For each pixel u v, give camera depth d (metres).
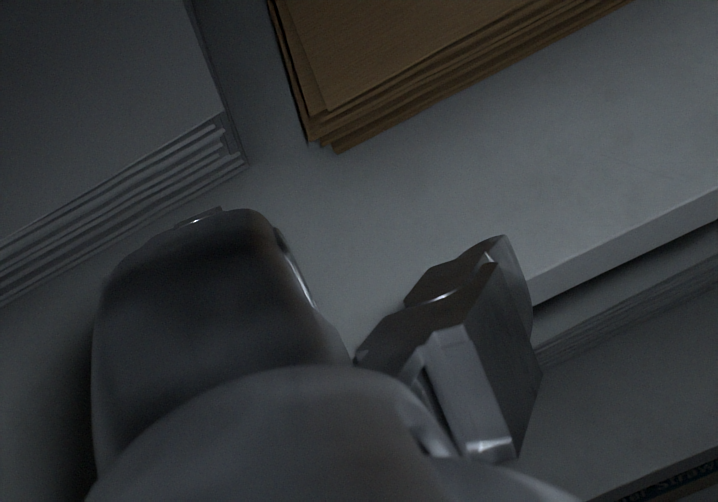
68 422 0.332
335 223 0.332
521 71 0.336
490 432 0.145
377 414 0.080
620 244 0.283
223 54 0.426
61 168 0.366
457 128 0.334
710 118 0.289
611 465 0.449
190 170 0.360
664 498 0.596
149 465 0.081
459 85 0.339
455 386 0.144
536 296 0.292
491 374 0.145
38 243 0.365
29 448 0.333
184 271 0.134
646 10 0.327
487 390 0.143
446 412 0.139
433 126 0.340
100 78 0.393
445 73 0.337
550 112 0.319
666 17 0.321
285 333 0.116
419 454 0.071
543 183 0.302
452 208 0.312
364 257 0.317
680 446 0.441
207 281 0.129
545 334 0.465
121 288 0.138
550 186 0.300
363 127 0.348
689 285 0.464
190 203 0.374
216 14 0.448
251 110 0.393
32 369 0.356
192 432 0.083
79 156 0.365
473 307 0.147
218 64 0.423
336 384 0.089
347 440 0.072
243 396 0.088
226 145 0.364
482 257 0.180
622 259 0.290
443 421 0.148
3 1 0.472
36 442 0.333
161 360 0.116
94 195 0.356
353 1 0.357
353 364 0.155
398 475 0.065
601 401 0.469
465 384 0.144
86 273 0.376
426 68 0.332
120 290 0.137
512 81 0.335
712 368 0.456
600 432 0.460
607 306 0.459
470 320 0.143
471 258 0.181
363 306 0.304
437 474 0.075
